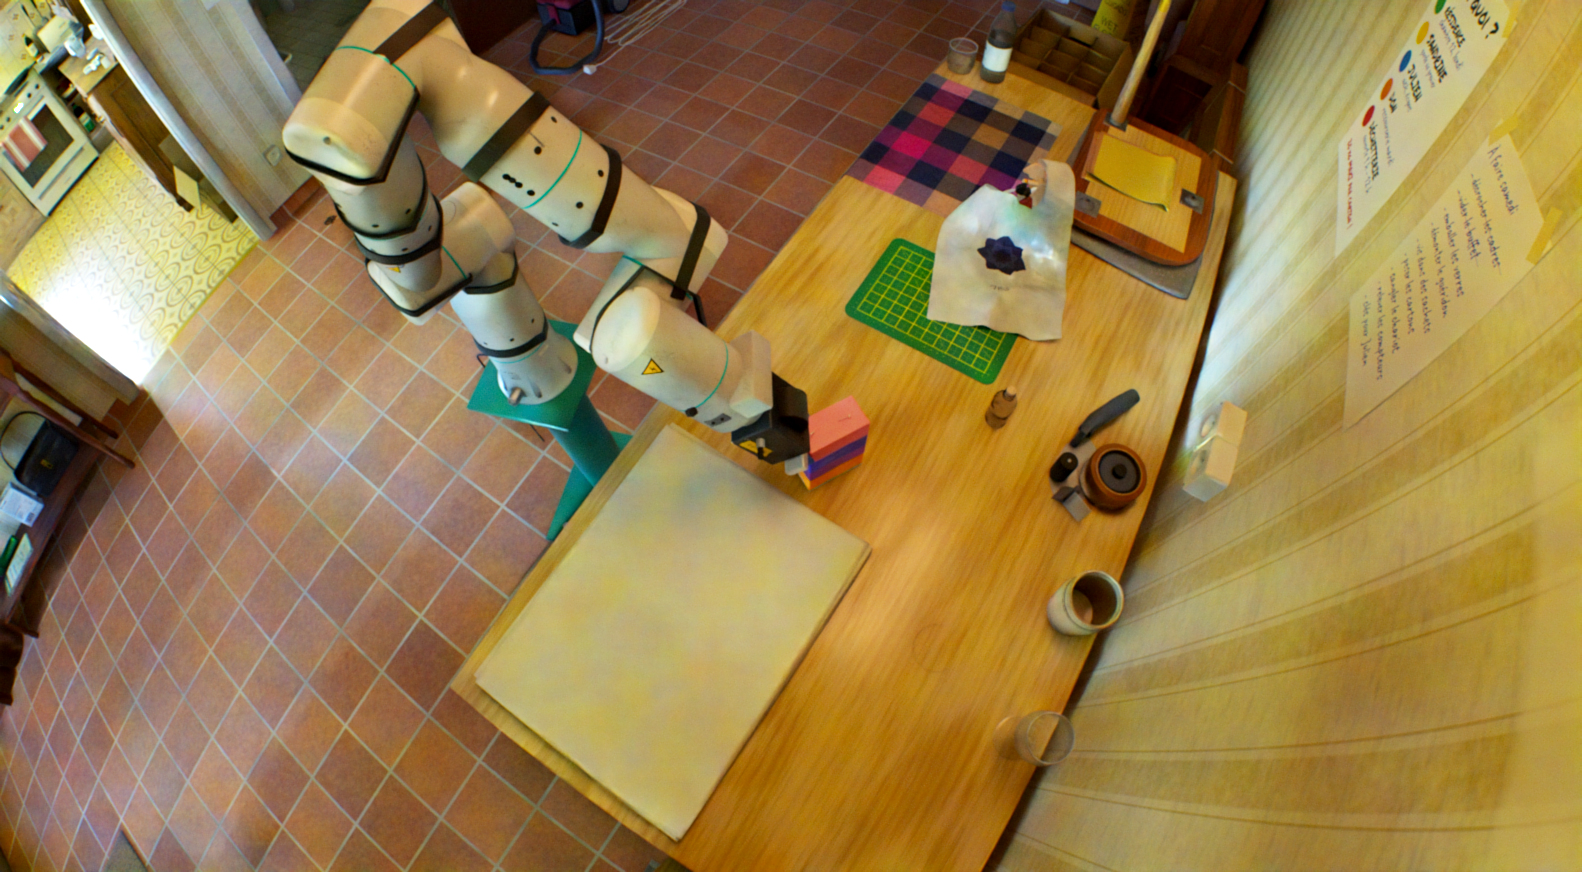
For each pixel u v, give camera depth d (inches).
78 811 51.34
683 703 34.16
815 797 33.04
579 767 32.80
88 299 90.89
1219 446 31.22
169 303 88.29
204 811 54.86
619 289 28.50
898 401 43.30
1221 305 46.15
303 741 59.90
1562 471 8.84
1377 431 18.49
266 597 66.99
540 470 74.20
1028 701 34.98
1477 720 8.86
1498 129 13.97
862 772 33.58
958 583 38.06
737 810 32.76
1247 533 25.75
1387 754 11.29
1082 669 37.85
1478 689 9.28
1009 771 33.34
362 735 60.70
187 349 83.63
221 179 79.30
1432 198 18.65
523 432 76.33
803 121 99.53
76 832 49.82
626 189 25.99
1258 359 33.66
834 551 37.80
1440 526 13.19
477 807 58.14
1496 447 11.74
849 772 33.60
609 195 25.32
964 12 115.50
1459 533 12.24
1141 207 48.15
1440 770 9.24
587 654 35.29
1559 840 4.89
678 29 112.67
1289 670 17.64
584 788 33.15
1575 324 9.25
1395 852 9.17
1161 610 31.05
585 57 107.09
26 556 59.03
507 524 71.37
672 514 38.84
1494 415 12.19
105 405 74.94
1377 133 25.60
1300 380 26.84
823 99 102.06
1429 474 14.57
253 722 60.33
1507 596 9.54
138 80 58.00
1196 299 47.12
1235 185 53.21
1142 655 30.34
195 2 59.63
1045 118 56.14
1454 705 9.83
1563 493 8.62
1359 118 28.68
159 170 87.72
